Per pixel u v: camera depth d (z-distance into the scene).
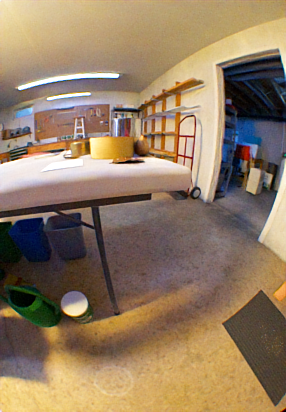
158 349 0.367
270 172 2.605
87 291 0.665
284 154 2.071
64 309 0.418
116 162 0.224
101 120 3.511
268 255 0.789
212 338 0.366
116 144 0.257
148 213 1.530
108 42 0.978
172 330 0.457
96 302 0.606
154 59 1.487
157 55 1.347
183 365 0.267
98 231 0.426
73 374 0.201
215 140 1.425
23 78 1.262
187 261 0.894
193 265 0.855
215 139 1.421
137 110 3.458
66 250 0.829
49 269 0.764
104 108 3.364
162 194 2.050
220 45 0.654
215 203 1.796
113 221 1.372
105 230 1.232
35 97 2.405
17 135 2.677
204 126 1.550
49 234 0.726
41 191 0.152
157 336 0.434
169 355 0.330
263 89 1.281
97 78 2.234
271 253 0.799
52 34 0.514
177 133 2.028
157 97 2.090
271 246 0.834
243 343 0.268
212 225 1.299
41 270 0.740
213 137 1.443
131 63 1.664
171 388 0.161
